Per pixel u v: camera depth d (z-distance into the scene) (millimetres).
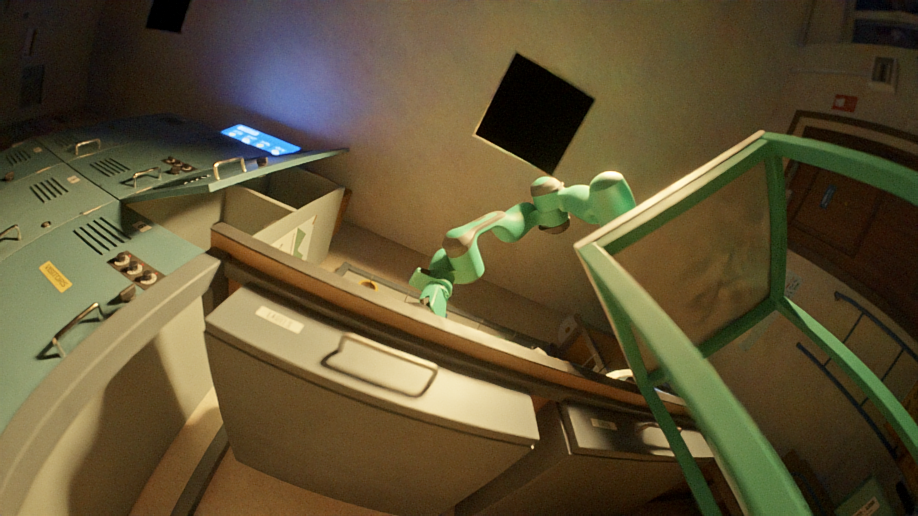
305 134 1659
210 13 1164
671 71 1441
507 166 1787
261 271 400
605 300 389
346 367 355
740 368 1325
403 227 1980
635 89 1523
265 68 1427
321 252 1335
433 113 1631
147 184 555
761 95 1417
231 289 417
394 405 349
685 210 324
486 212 1932
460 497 505
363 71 1495
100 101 1250
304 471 477
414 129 1675
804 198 1267
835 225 1011
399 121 1649
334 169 1778
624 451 436
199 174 680
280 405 360
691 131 1620
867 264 759
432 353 447
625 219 360
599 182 653
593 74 1498
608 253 354
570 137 1680
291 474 494
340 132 1666
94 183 419
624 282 277
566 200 913
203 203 828
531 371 497
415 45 1434
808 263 1076
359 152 1732
